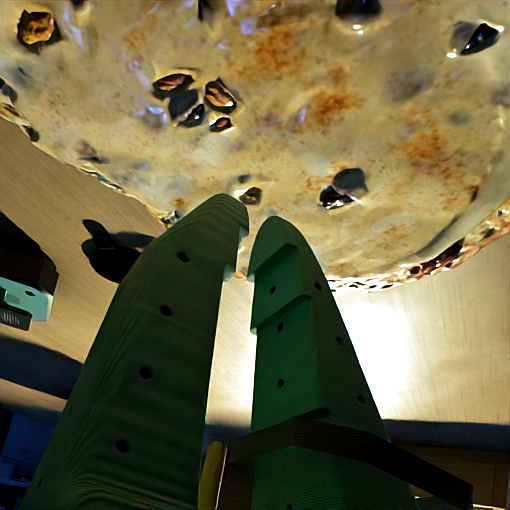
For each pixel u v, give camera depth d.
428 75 0.075
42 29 0.081
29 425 4.263
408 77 0.076
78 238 0.178
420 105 0.080
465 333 0.183
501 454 0.325
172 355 0.057
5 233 0.187
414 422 0.305
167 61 0.083
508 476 0.319
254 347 0.243
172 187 0.114
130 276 0.064
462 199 0.098
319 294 0.076
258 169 0.102
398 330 0.192
